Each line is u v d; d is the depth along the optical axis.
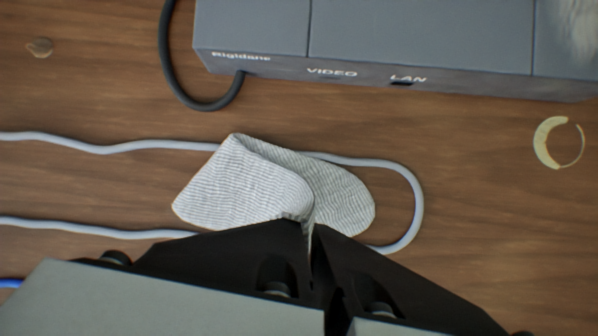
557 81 0.251
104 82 0.292
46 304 0.053
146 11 0.295
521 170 0.302
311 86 0.298
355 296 0.076
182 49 0.295
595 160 0.304
